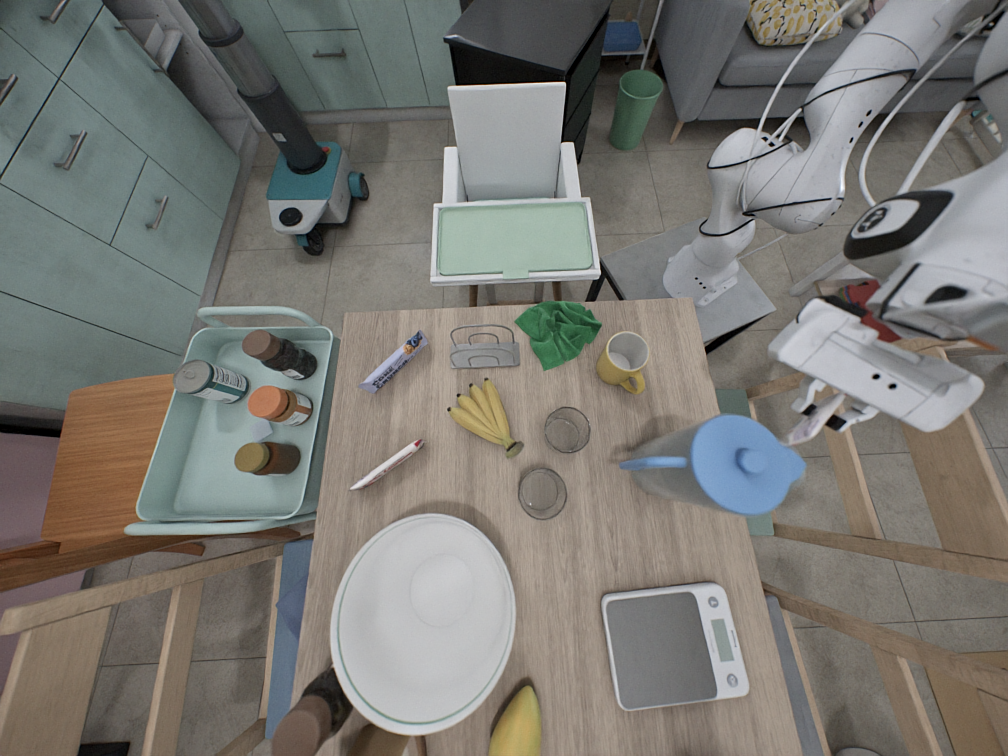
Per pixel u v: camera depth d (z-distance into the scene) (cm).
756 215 64.3
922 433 56.4
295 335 74.4
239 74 115.9
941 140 186.2
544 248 74.5
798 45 147.3
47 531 83.5
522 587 53.6
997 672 45.8
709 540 55.6
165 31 142.7
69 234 102.4
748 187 60.8
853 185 176.0
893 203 37.8
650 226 168.1
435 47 157.7
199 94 166.9
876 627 59.9
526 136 86.3
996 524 47.8
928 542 121.7
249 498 66.4
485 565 52.1
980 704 106.3
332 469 59.6
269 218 171.0
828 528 123.4
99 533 83.4
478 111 80.7
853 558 120.2
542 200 77.8
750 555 54.9
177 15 143.0
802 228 59.5
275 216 144.0
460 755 47.0
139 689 109.1
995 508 47.9
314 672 50.2
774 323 150.4
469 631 49.9
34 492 103.3
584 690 49.3
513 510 57.3
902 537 122.3
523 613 52.5
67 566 60.7
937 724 105.2
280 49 155.6
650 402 63.2
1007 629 113.1
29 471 102.5
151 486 62.0
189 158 142.2
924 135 187.5
